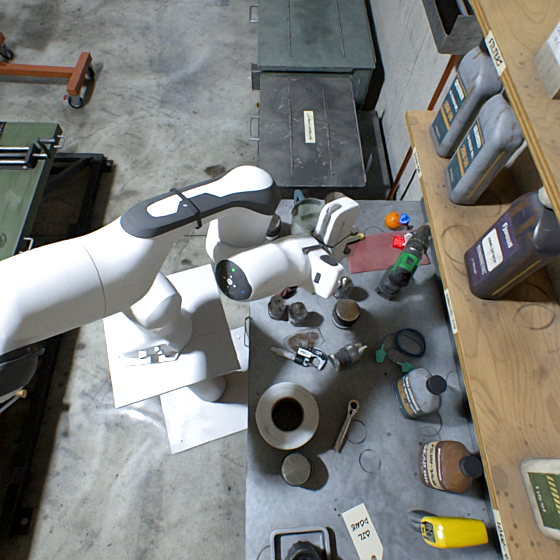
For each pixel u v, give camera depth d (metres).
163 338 0.967
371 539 0.901
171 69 2.947
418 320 1.149
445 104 0.808
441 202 0.804
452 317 0.699
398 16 1.577
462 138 0.803
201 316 1.100
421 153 0.863
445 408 1.040
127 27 3.157
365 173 1.424
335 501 0.934
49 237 2.255
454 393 1.058
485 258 0.664
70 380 1.901
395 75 1.615
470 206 0.802
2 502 1.667
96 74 2.892
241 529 1.654
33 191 1.731
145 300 0.708
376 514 0.925
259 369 1.068
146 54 3.015
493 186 0.828
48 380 1.855
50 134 1.885
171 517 1.664
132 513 1.665
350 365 1.082
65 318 0.437
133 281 0.483
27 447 1.708
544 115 0.497
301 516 0.917
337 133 1.468
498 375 0.647
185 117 2.725
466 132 0.788
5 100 2.737
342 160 1.408
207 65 2.982
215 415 1.843
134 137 2.625
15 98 2.749
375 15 1.910
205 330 1.082
